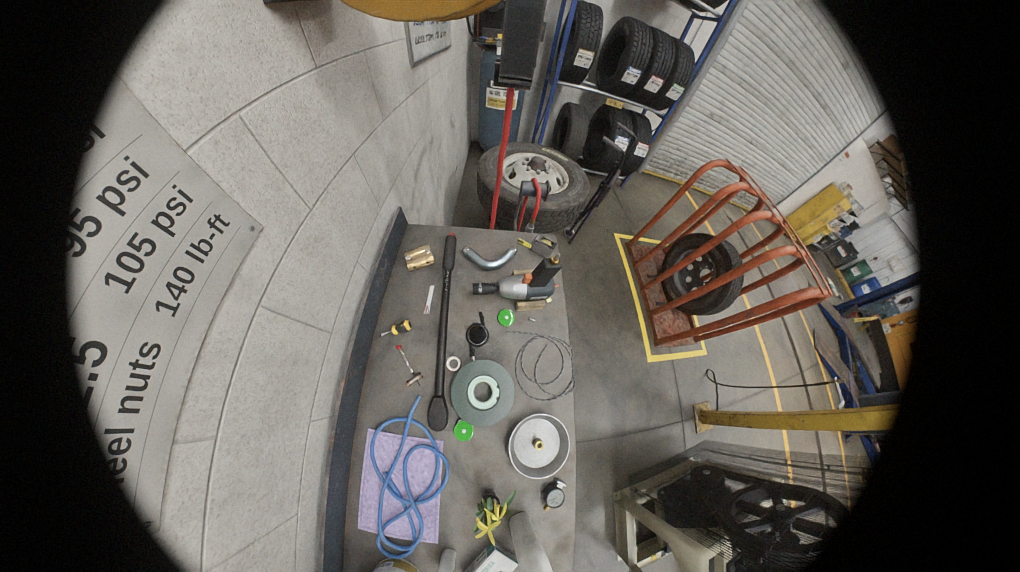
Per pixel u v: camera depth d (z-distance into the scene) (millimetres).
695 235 1351
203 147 114
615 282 1717
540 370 510
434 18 182
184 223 110
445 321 528
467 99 1926
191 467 83
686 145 2229
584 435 1117
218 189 144
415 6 165
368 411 421
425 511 320
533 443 413
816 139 1258
